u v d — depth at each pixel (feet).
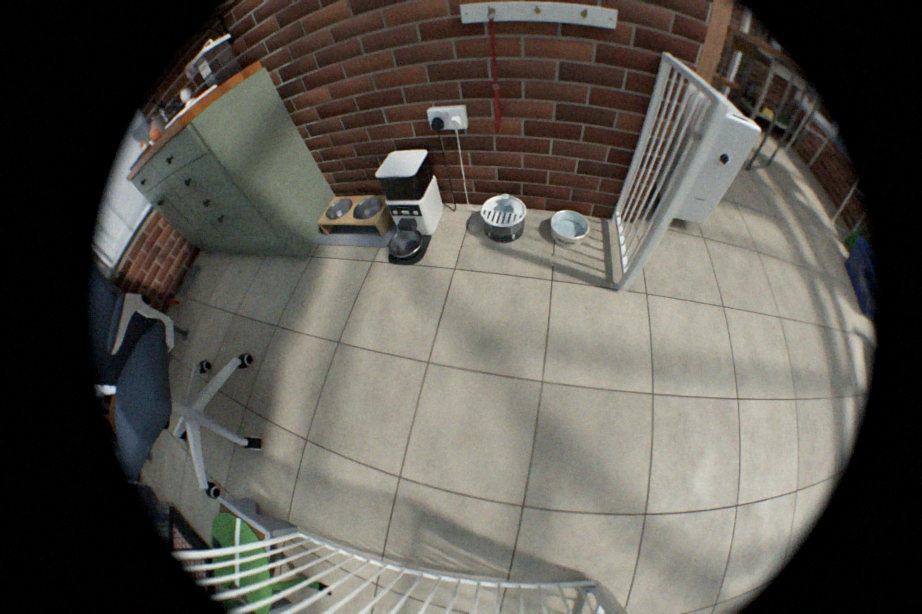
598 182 3.334
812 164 4.680
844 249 3.194
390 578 1.910
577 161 3.149
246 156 2.480
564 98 2.443
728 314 2.926
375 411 2.806
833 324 2.497
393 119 3.012
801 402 2.140
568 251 3.613
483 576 1.912
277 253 4.148
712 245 3.491
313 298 3.633
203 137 1.786
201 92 1.856
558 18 1.668
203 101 1.605
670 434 2.377
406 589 1.850
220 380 2.696
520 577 1.880
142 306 1.592
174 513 1.815
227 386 3.041
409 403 2.830
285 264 4.059
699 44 1.423
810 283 2.944
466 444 2.583
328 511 2.264
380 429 2.707
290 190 3.401
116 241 2.458
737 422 2.274
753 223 3.678
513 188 3.769
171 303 3.840
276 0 1.367
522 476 2.385
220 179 2.319
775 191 4.158
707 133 1.284
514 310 3.259
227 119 2.007
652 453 2.318
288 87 2.520
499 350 3.039
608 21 1.564
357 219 3.844
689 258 3.406
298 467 2.504
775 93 4.887
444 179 3.860
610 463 2.340
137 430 1.170
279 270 4.010
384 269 3.743
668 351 2.816
